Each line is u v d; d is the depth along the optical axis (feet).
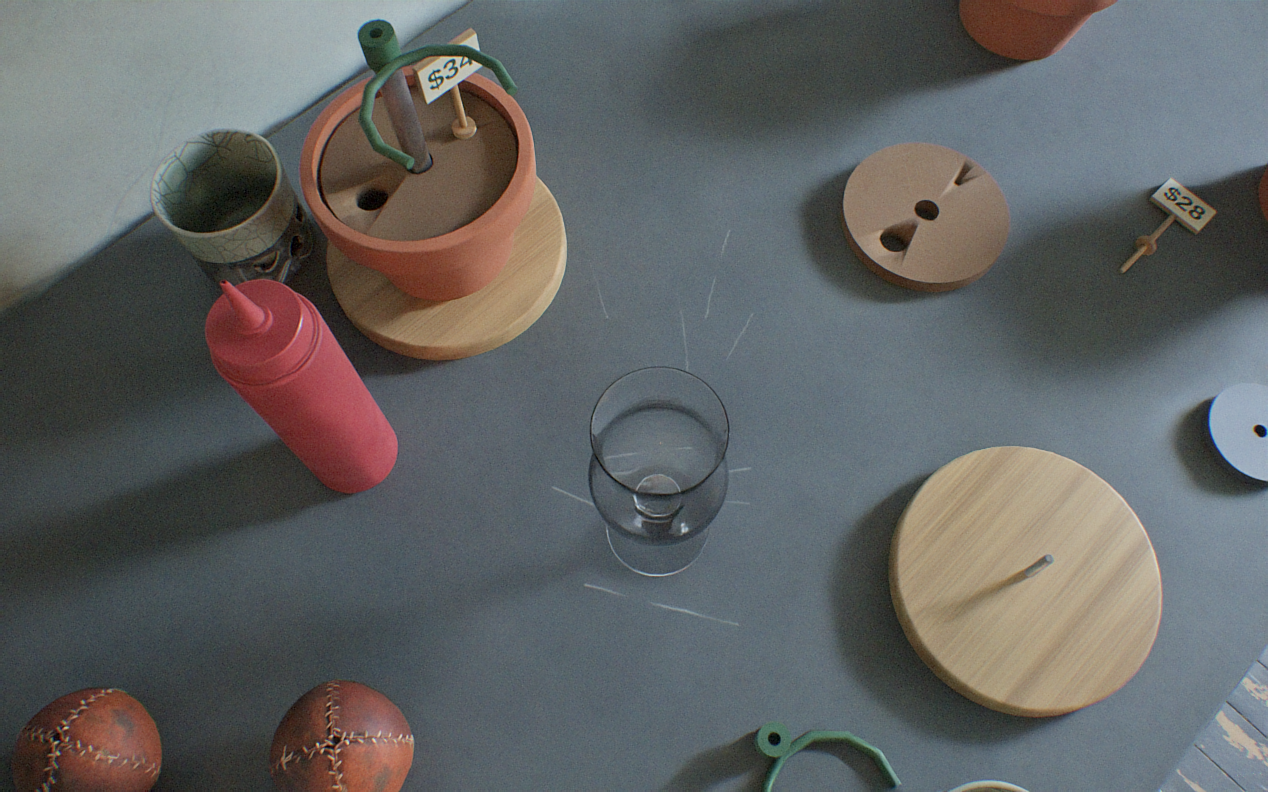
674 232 2.207
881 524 1.937
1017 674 1.769
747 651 1.834
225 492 1.947
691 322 2.115
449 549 1.906
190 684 1.794
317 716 1.565
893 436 2.013
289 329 1.466
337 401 1.634
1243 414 2.006
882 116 2.350
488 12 2.472
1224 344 2.110
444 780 1.734
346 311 2.064
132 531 1.911
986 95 2.382
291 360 1.478
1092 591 1.832
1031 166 2.296
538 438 2.003
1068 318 2.131
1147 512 1.952
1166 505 1.958
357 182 1.859
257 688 1.793
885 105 2.364
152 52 2.007
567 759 1.751
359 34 1.570
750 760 1.754
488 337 2.039
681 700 1.796
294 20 2.219
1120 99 2.385
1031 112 2.363
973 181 2.228
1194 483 1.978
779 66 2.409
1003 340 2.107
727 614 1.861
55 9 1.790
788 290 2.150
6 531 1.906
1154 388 2.064
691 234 2.206
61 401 2.023
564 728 1.773
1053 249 2.203
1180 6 2.519
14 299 2.168
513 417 2.021
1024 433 2.019
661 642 1.839
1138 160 2.309
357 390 1.705
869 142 2.317
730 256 2.184
